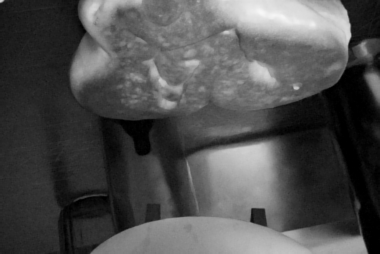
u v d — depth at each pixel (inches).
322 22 13.25
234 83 14.92
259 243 6.85
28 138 19.35
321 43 13.57
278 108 20.90
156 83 14.92
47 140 19.67
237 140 22.25
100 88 14.89
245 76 14.67
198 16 12.60
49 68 16.61
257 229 7.12
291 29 13.13
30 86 17.12
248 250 6.69
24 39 15.45
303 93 15.74
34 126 18.84
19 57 15.99
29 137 19.31
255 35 13.22
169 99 15.53
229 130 21.51
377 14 17.53
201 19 12.67
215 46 13.54
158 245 6.74
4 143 19.32
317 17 13.20
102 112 15.95
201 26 12.88
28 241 26.17
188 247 6.65
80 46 14.56
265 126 21.78
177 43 13.41
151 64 14.28
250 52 13.85
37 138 19.45
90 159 21.27
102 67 14.25
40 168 21.10
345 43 13.90
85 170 21.87
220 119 20.74
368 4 17.05
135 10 12.47
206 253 6.56
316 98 20.84
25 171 21.07
